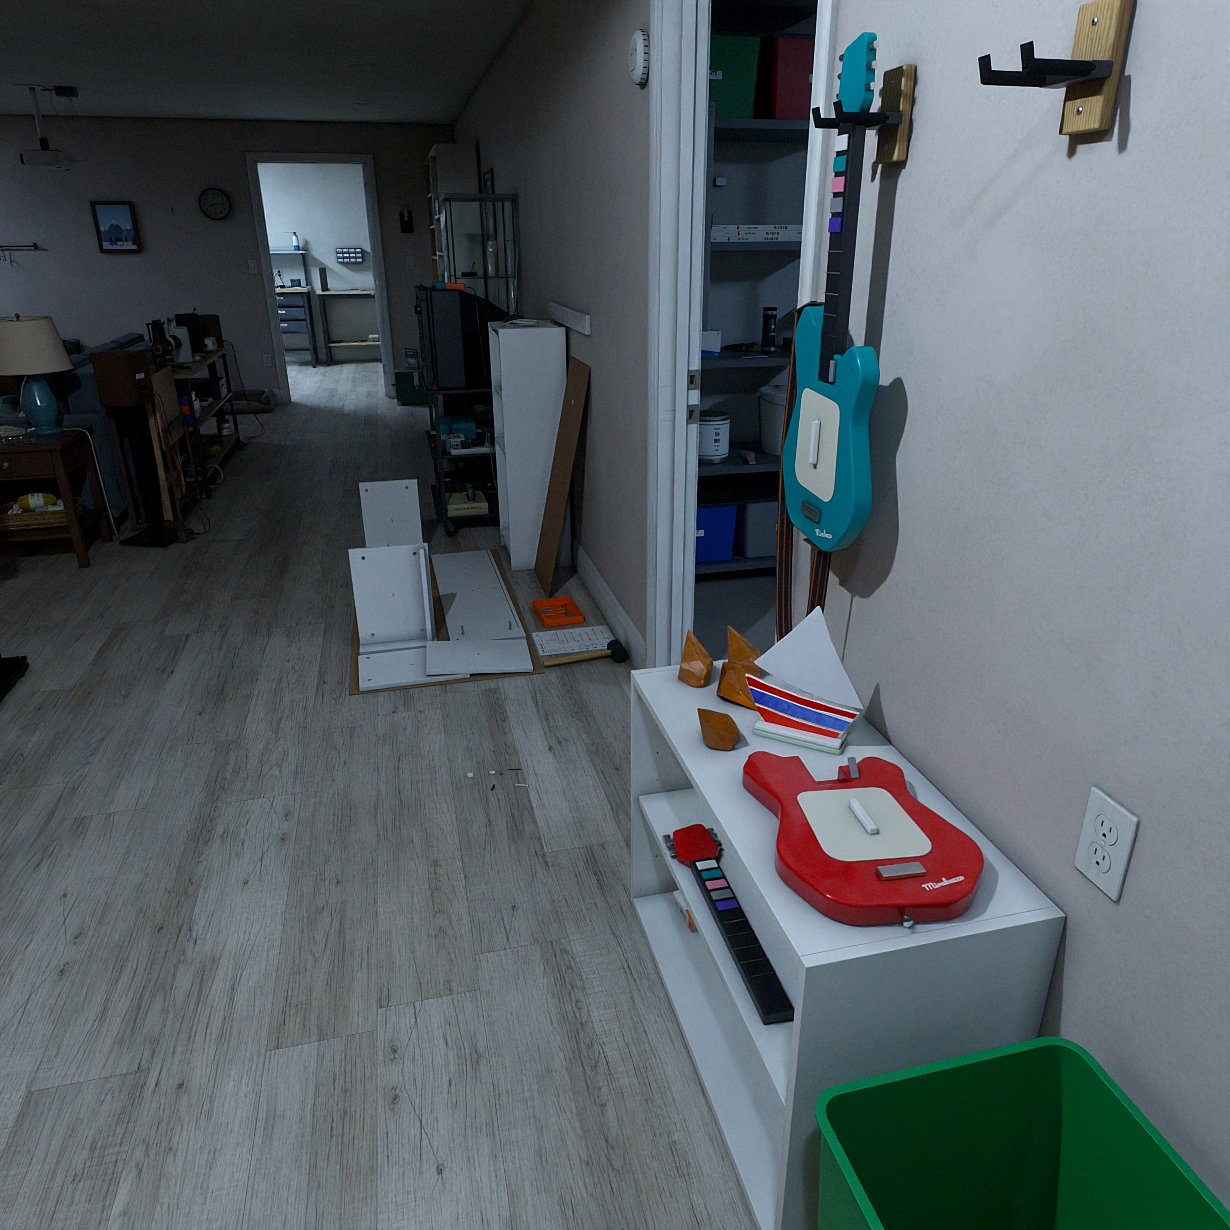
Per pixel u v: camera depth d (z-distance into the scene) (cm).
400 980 183.4
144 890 209.3
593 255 322.8
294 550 439.8
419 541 422.3
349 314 1127.7
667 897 194.6
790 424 154.4
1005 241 110.3
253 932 196.4
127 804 241.4
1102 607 100.6
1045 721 111.7
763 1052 126.1
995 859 121.3
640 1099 157.7
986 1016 114.8
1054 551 107.2
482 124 593.3
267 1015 175.3
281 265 1089.2
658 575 282.2
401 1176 144.9
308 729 278.1
